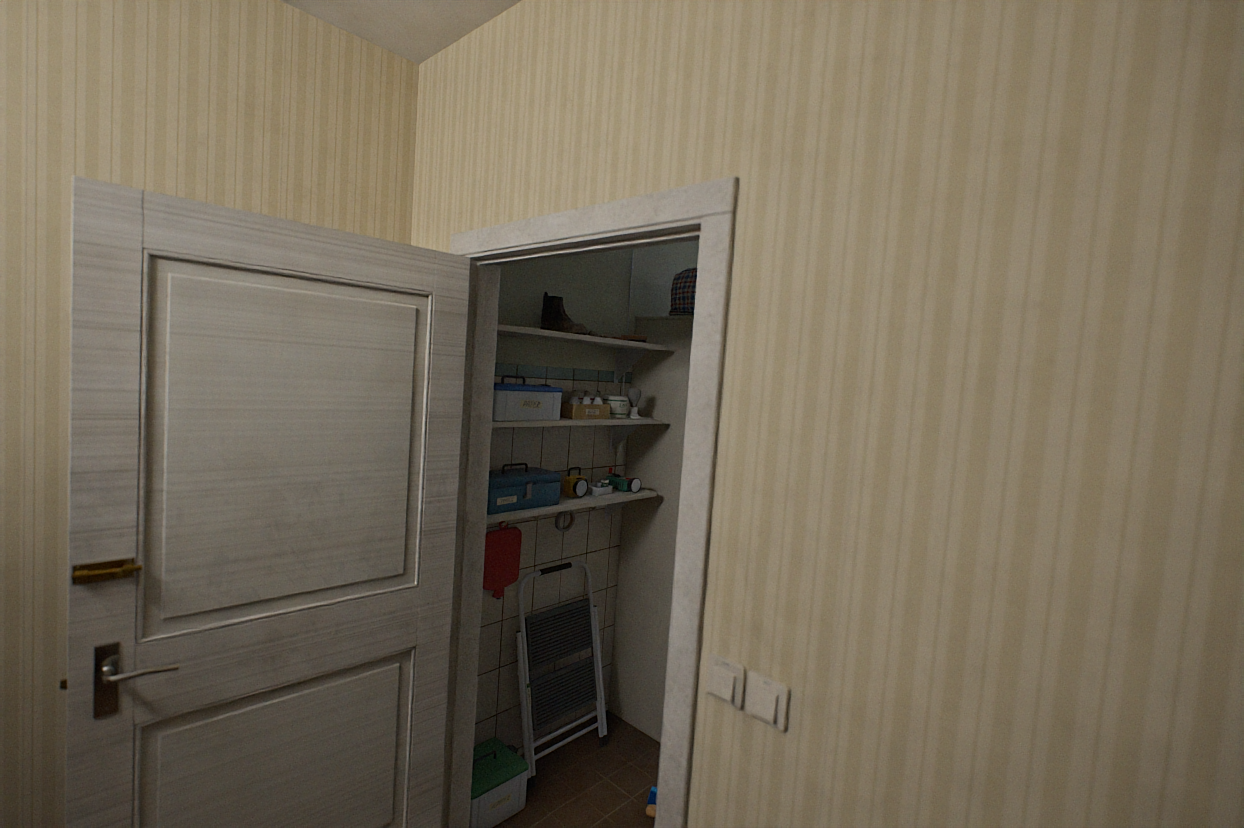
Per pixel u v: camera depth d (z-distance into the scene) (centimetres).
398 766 177.2
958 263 88.1
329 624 158.2
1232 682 68.5
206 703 140.3
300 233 144.6
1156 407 73.0
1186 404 71.2
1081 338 78.1
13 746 143.9
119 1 145.0
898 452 93.9
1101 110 76.7
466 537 188.4
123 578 127.4
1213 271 69.6
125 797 131.3
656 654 281.4
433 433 173.4
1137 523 74.2
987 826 85.4
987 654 85.4
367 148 190.9
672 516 274.9
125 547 127.1
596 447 279.9
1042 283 81.0
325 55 179.4
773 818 108.9
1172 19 72.1
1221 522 69.2
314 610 155.2
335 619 159.1
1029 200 82.1
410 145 201.1
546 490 227.2
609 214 136.3
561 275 254.5
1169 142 72.3
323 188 182.5
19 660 143.2
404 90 197.8
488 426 191.9
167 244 127.2
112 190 120.3
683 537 121.4
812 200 103.9
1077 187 78.4
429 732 181.8
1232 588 68.5
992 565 85.0
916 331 92.1
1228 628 68.7
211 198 162.2
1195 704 70.6
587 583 279.2
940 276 89.8
